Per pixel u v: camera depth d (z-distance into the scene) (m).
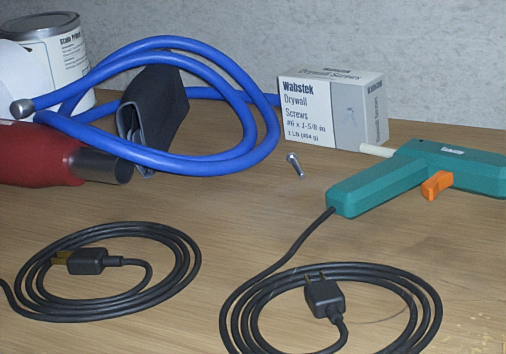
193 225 0.892
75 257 0.823
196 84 1.298
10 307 0.789
